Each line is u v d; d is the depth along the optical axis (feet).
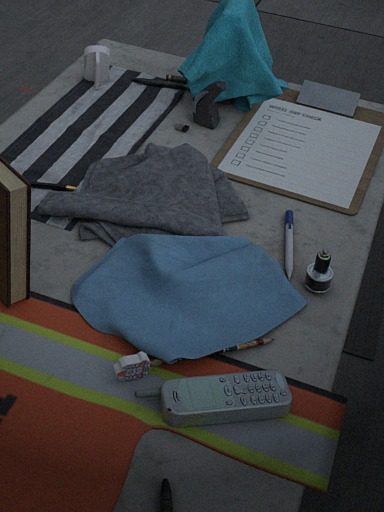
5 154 3.888
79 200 3.480
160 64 4.845
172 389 2.625
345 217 3.629
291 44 10.700
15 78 9.388
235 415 2.588
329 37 10.976
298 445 2.556
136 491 2.388
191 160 3.657
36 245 3.327
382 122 4.381
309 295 3.170
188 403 2.580
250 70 4.199
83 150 3.963
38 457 2.457
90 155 3.928
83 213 3.410
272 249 3.401
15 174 2.824
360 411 5.529
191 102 4.462
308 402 2.707
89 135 4.072
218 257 3.169
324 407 2.694
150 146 3.757
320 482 2.449
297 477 2.457
